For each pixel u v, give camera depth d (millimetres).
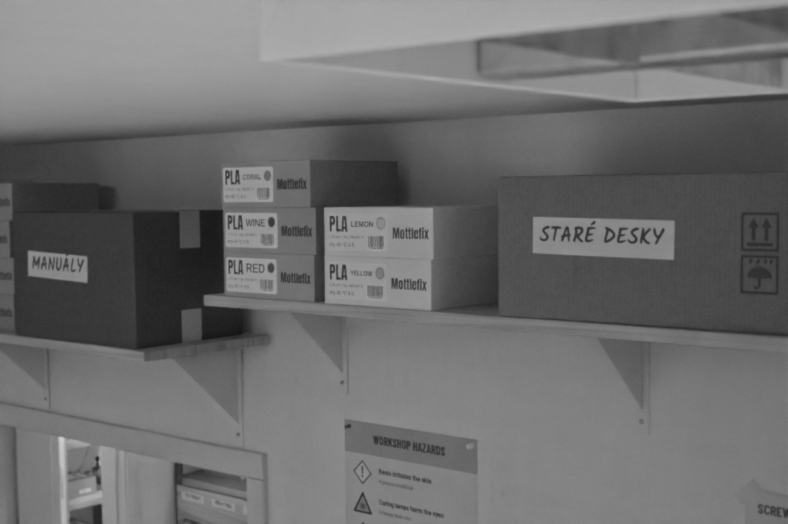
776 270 1354
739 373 1640
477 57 544
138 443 2506
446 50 526
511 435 1896
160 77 1199
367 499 2106
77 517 6982
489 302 1786
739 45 460
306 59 458
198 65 1092
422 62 513
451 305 1713
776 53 454
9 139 2468
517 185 1564
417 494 2030
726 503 1664
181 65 1090
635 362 1716
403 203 2014
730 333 1382
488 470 1930
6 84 1255
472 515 1956
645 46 487
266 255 1888
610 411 1776
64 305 2167
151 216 2065
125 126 2048
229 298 1942
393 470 2062
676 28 477
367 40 409
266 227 1882
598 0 350
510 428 1897
